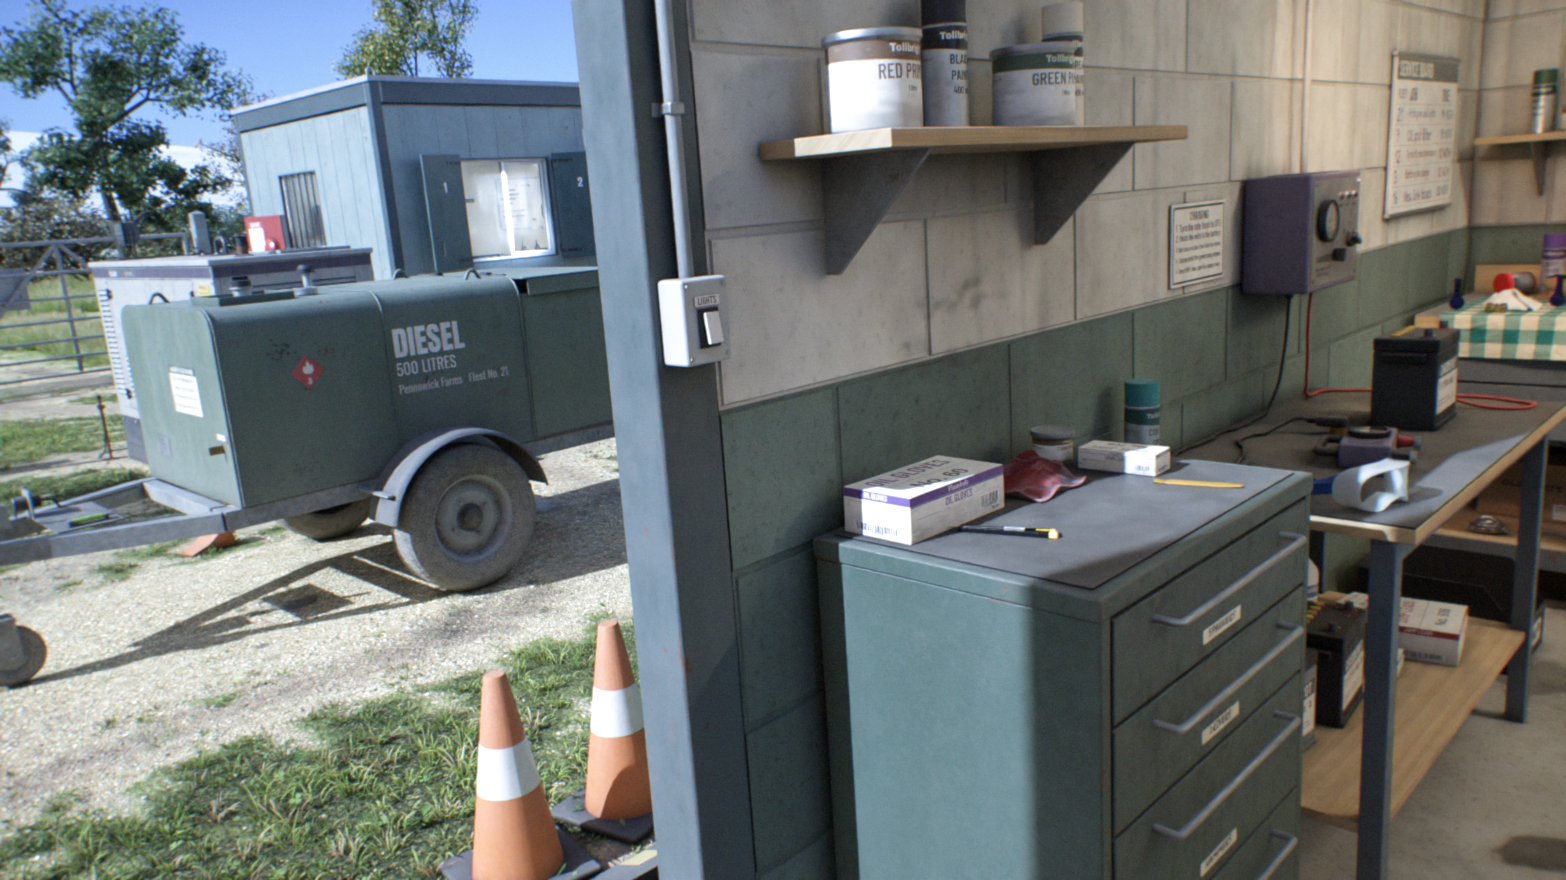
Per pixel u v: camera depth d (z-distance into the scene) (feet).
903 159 4.693
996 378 6.243
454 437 13.511
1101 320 7.038
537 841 7.729
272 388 12.702
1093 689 4.271
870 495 5.034
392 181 32.431
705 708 4.862
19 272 35.660
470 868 7.956
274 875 7.926
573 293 15.499
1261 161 8.540
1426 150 11.301
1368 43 9.923
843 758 5.329
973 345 6.067
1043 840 4.588
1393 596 6.123
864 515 5.082
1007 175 6.111
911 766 5.026
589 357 15.804
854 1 5.085
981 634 4.595
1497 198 12.696
